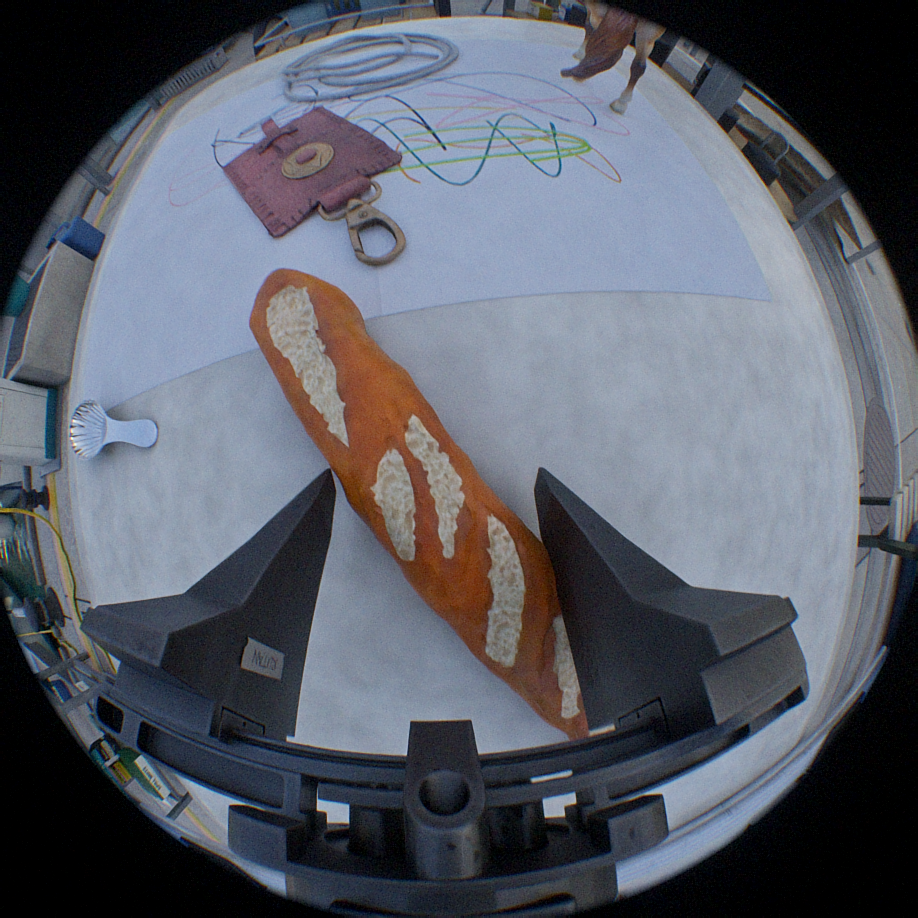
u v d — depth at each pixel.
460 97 0.132
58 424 0.740
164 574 0.121
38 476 0.744
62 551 0.715
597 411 0.123
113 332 0.127
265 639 0.063
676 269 0.126
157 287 0.128
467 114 0.131
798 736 0.110
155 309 0.127
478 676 0.119
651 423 0.123
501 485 0.122
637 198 0.128
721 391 0.123
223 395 0.125
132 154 0.835
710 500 0.121
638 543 0.121
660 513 0.121
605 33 0.060
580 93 0.133
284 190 0.121
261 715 0.055
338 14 0.419
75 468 0.125
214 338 0.126
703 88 0.254
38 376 0.593
